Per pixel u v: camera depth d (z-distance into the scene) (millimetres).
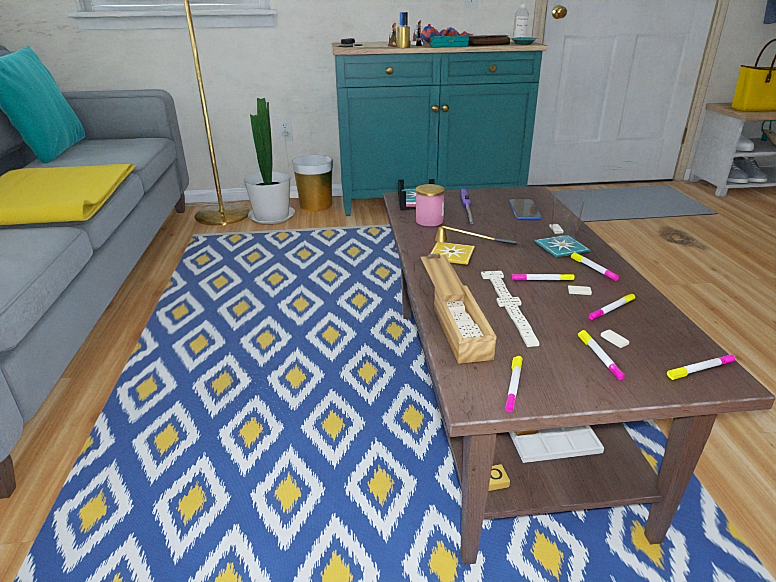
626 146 3166
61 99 2381
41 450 1423
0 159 2397
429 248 1424
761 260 2353
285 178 2804
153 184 2308
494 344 983
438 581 1097
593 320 1114
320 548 1163
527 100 2638
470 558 1118
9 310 1249
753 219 2758
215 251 2469
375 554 1150
